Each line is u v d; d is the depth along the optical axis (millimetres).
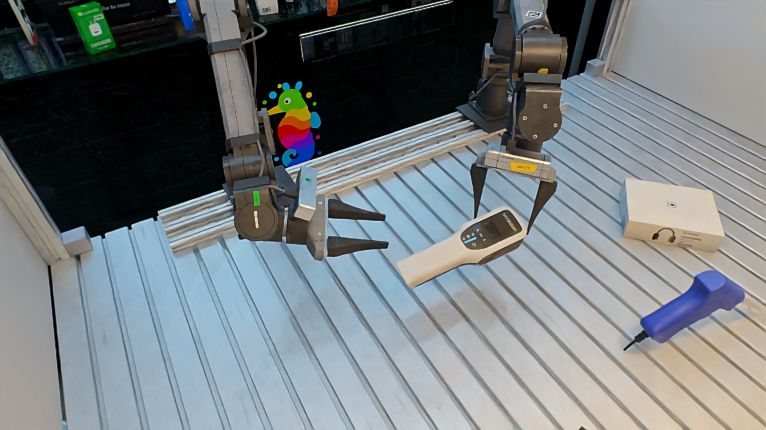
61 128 1438
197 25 774
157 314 864
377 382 763
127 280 921
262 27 773
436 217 1053
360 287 901
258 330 836
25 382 653
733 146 1206
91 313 867
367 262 945
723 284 712
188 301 883
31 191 881
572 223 1016
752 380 764
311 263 946
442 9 1974
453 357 793
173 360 796
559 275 923
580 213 1038
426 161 1180
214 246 983
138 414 732
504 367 780
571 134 1259
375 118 2014
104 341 824
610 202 1062
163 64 1480
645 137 1240
